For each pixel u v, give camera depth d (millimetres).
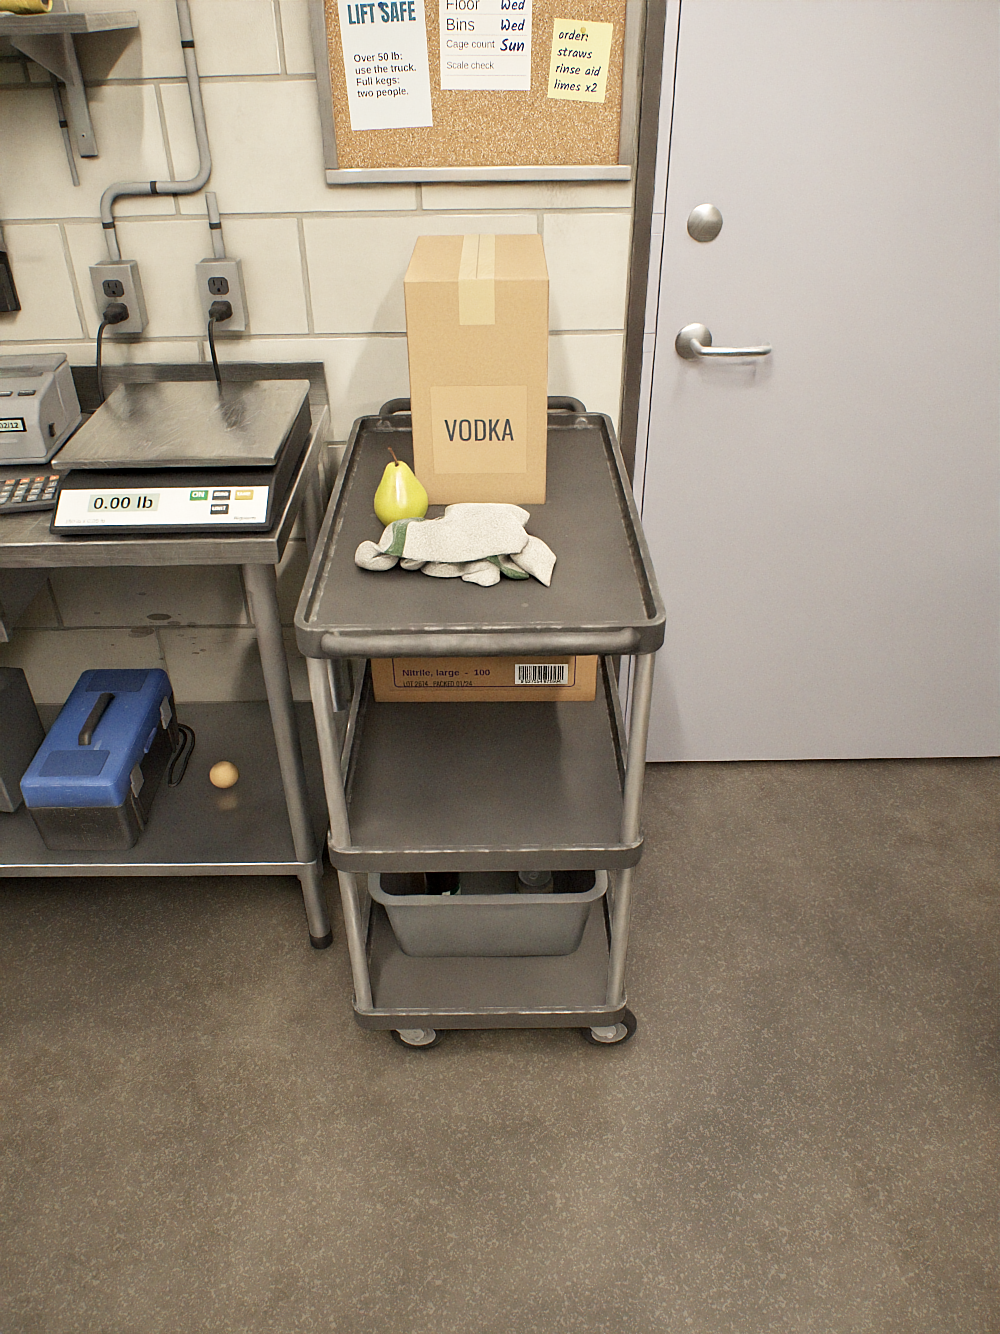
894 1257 1432
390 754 1596
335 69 1519
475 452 1452
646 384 1815
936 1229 1464
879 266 1700
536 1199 1513
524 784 1533
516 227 1666
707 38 1505
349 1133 1605
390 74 1523
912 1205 1495
